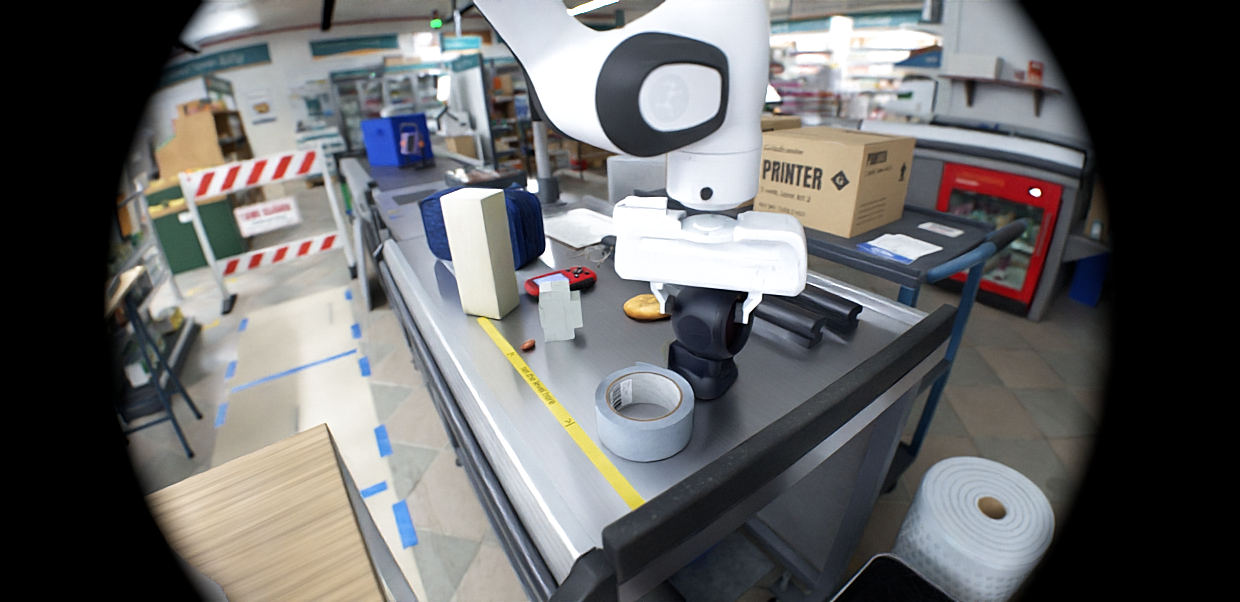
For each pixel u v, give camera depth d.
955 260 0.713
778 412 0.513
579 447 0.481
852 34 10.748
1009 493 0.750
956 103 3.198
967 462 0.833
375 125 2.445
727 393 0.550
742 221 0.431
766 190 1.080
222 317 2.800
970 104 3.076
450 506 1.414
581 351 0.652
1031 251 2.126
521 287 0.867
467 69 3.953
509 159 5.848
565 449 0.479
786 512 1.066
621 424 0.446
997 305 2.311
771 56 9.518
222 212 3.780
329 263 3.638
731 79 0.338
